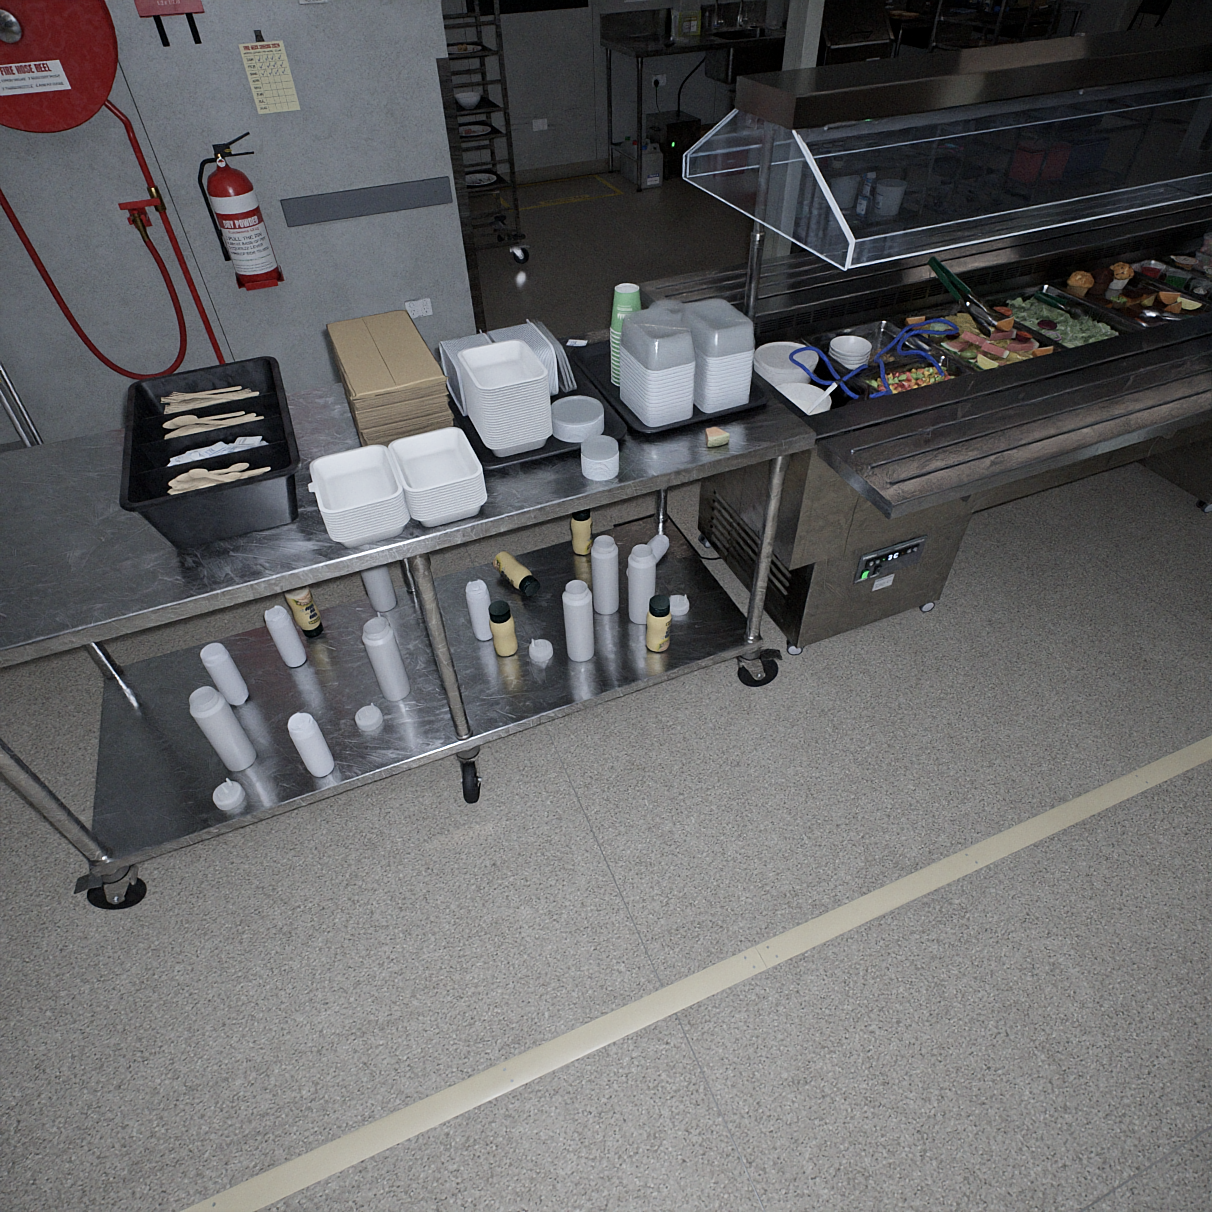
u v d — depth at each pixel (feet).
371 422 4.938
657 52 17.485
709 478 7.648
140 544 4.783
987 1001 5.471
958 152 15.914
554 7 17.959
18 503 5.137
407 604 7.565
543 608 7.475
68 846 6.541
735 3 19.329
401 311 5.762
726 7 19.307
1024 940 5.772
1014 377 6.302
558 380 6.168
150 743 6.417
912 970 5.637
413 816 6.666
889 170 20.212
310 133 9.494
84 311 9.767
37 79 7.779
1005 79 5.341
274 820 6.672
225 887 6.238
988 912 5.932
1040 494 9.796
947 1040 5.297
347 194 10.007
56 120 8.033
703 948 5.790
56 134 8.587
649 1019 5.436
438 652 5.613
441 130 10.023
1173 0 24.223
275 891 6.203
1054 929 5.826
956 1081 5.118
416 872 6.290
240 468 4.788
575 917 5.986
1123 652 7.826
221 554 4.691
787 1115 5.003
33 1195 4.798
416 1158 4.886
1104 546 9.030
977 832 6.422
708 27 19.440
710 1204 4.680
